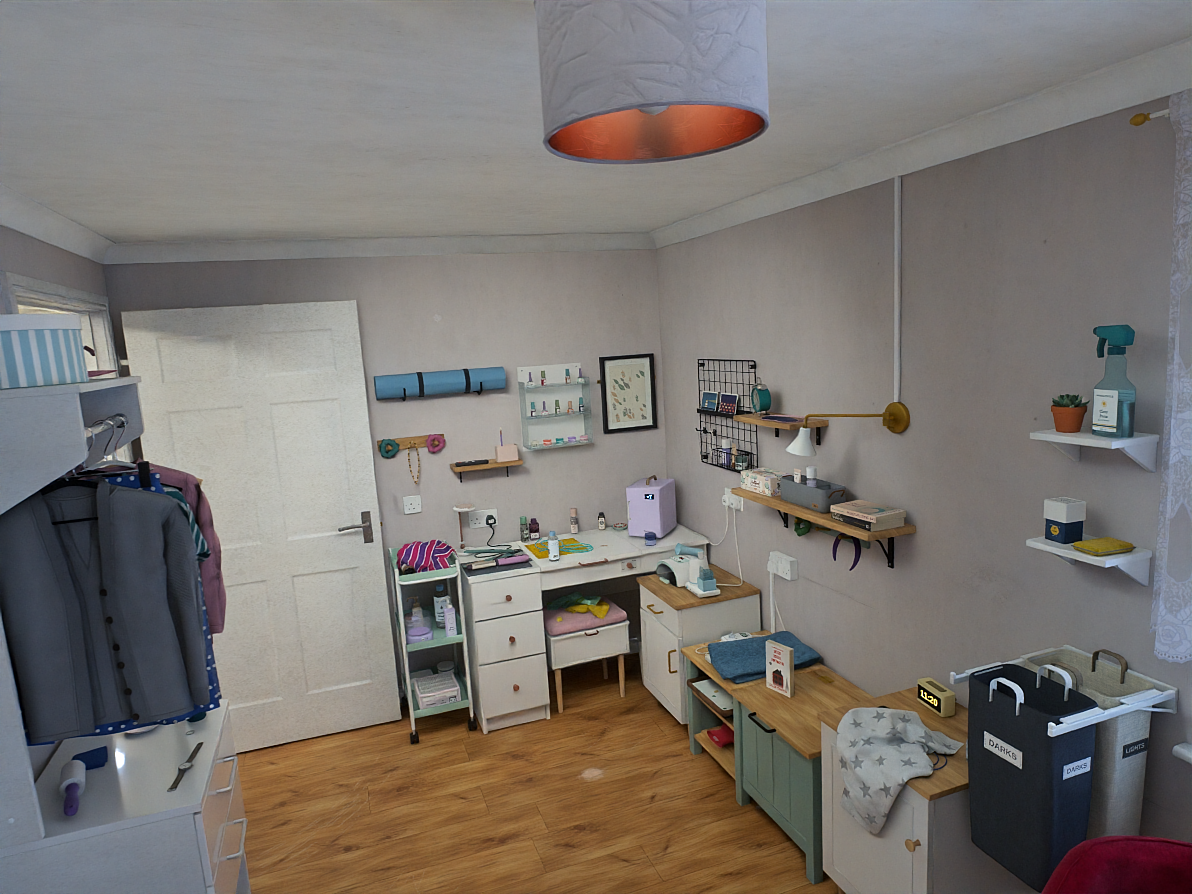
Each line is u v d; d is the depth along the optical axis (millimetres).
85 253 2837
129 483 1703
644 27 852
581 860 2554
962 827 1886
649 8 847
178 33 1124
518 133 1803
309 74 1328
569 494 3908
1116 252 1666
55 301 2462
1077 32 1355
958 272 2084
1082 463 1799
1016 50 1432
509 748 3282
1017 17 1268
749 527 3315
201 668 1737
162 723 1790
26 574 1599
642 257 3871
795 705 2580
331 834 2773
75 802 1717
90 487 1631
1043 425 1887
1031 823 1631
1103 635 1796
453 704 3399
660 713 3500
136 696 1707
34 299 2294
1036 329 1875
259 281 3289
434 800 2942
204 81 1327
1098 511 1774
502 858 2588
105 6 1023
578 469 3906
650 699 3638
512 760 3187
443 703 3416
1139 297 1630
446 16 1127
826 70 1483
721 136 1105
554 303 3747
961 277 2076
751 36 898
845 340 2568
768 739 2563
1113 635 1772
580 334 3814
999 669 1795
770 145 2088
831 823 2235
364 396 3332
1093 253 1716
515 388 3737
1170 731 1668
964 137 1987
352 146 1823
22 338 1550
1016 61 1497
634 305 3891
